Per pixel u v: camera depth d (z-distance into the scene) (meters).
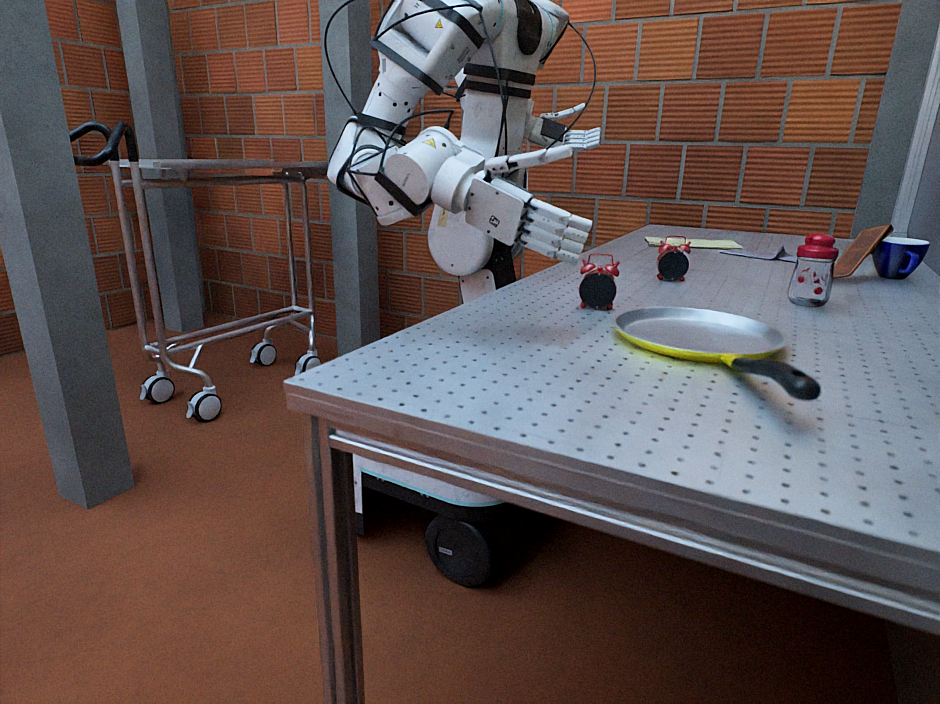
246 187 3.220
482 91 1.241
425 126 2.615
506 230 0.825
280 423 2.222
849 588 0.424
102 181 3.091
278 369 2.758
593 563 1.505
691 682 1.172
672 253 1.148
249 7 2.878
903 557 0.389
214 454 1.989
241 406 2.359
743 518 0.433
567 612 1.342
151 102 2.891
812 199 2.009
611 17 2.148
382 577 1.438
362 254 2.567
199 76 3.157
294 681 1.153
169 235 3.094
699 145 2.126
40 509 1.671
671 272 1.160
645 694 1.143
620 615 1.337
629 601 1.380
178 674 1.163
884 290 1.126
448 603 1.361
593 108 2.262
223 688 1.135
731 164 2.095
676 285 1.131
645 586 1.429
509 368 0.676
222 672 1.169
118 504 1.703
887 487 0.449
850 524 0.403
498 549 1.549
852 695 1.152
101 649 1.216
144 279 3.386
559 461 0.492
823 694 1.152
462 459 0.554
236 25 2.949
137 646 1.225
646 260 1.384
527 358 0.710
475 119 1.273
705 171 2.140
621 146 2.250
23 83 1.368
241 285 3.456
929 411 0.587
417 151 0.816
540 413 0.562
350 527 0.695
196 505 1.707
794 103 1.960
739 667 1.209
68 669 1.168
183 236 3.166
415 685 1.151
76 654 1.202
